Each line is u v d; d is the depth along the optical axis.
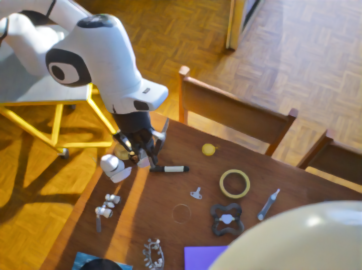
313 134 1.848
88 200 1.044
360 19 2.137
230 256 0.238
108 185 1.059
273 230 0.236
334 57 2.035
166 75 2.082
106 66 0.544
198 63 2.098
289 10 2.207
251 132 1.114
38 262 1.689
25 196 1.838
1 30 0.982
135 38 2.217
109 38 0.523
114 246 0.982
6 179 1.888
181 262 0.950
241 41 2.138
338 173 1.042
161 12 2.288
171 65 2.109
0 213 1.810
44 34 1.181
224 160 1.060
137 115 0.620
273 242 0.223
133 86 0.582
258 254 0.220
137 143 0.693
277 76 2.013
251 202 1.001
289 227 0.232
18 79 1.225
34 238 1.741
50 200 1.818
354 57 2.024
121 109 0.596
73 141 1.950
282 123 0.993
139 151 0.715
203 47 2.144
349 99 1.914
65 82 0.588
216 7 2.266
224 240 0.964
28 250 1.718
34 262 1.691
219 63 2.085
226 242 0.962
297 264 0.204
